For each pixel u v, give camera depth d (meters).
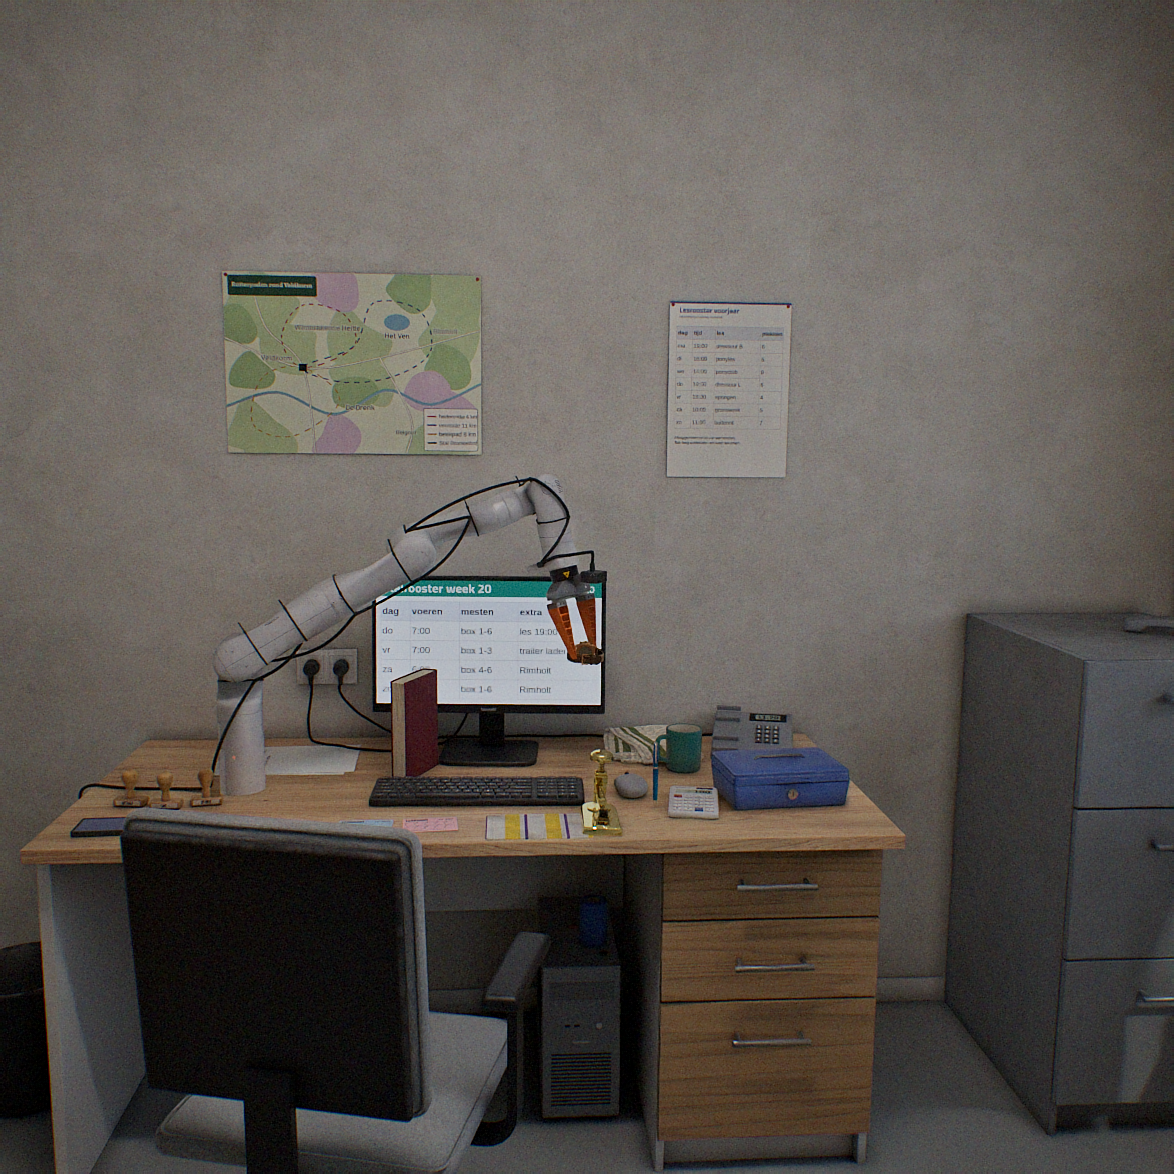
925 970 2.997
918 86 2.667
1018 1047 2.564
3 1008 2.393
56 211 2.569
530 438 2.720
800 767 2.295
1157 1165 2.332
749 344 2.721
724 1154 2.333
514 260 2.657
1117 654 2.333
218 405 2.656
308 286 2.628
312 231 2.615
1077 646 2.417
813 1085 2.272
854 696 2.873
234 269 2.615
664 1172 2.295
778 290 2.712
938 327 2.753
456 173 2.620
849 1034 2.261
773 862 2.197
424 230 2.633
